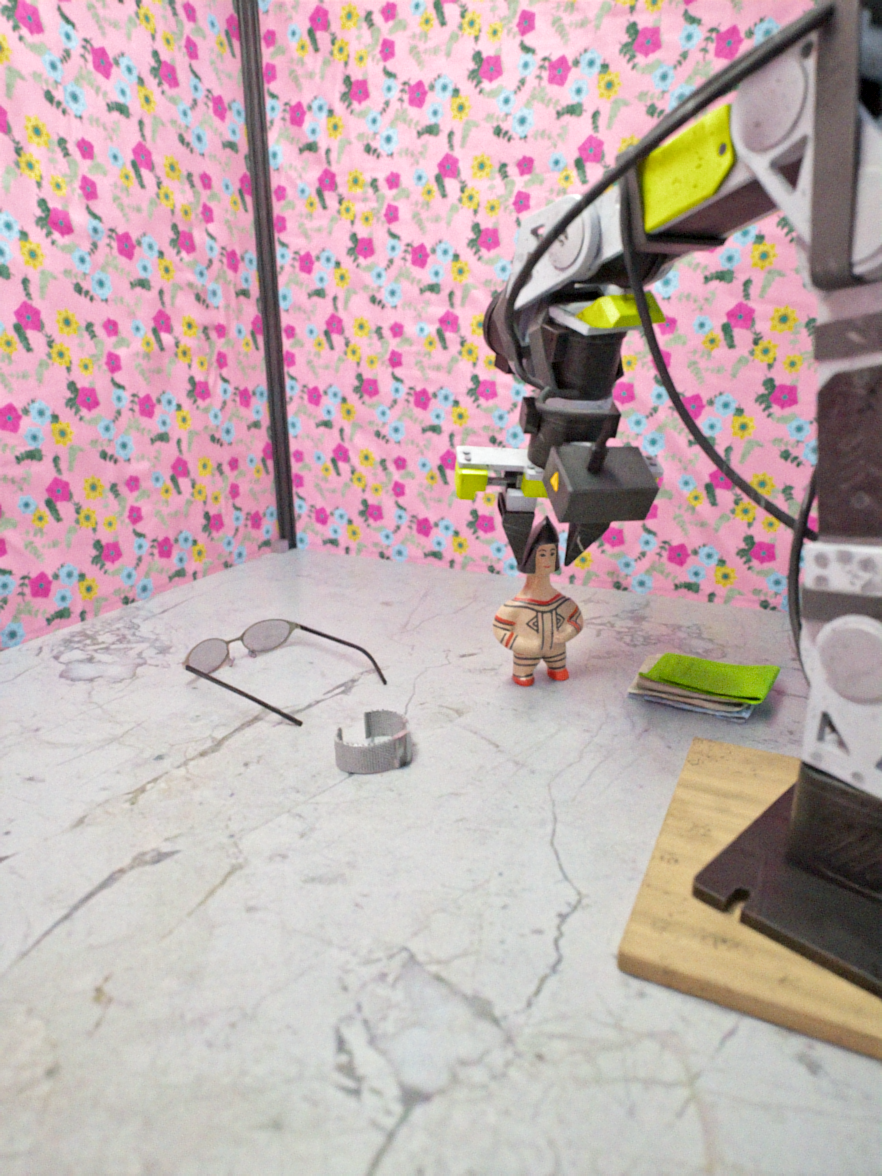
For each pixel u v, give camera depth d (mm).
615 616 837
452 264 898
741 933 365
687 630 795
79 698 645
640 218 425
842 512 356
